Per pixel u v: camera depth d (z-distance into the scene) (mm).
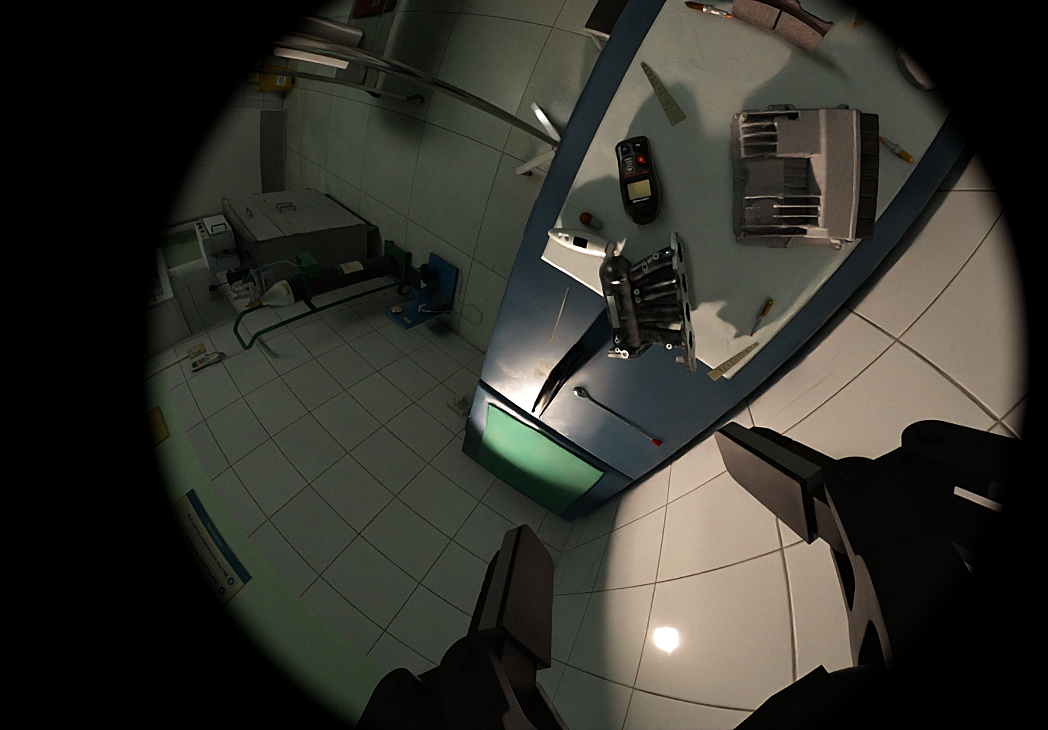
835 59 197
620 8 534
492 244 1309
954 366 176
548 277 540
